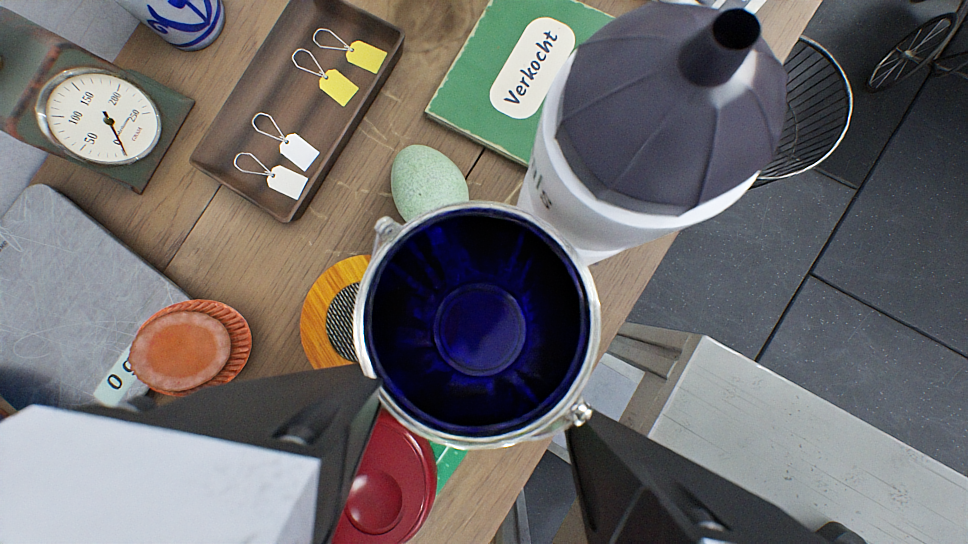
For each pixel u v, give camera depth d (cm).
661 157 7.6
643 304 99.7
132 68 33.7
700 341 23.7
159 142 31.4
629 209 9.0
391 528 25.4
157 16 29.1
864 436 22.1
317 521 5.7
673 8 7.7
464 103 29.1
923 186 95.7
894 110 98.3
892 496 21.7
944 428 90.0
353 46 31.1
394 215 29.8
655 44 7.3
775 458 22.5
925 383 91.3
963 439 89.4
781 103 7.7
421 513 25.1
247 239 30.9
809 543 5.9
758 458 22.5
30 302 30.3
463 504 27.1
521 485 26.8
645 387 27.3
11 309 30.4
